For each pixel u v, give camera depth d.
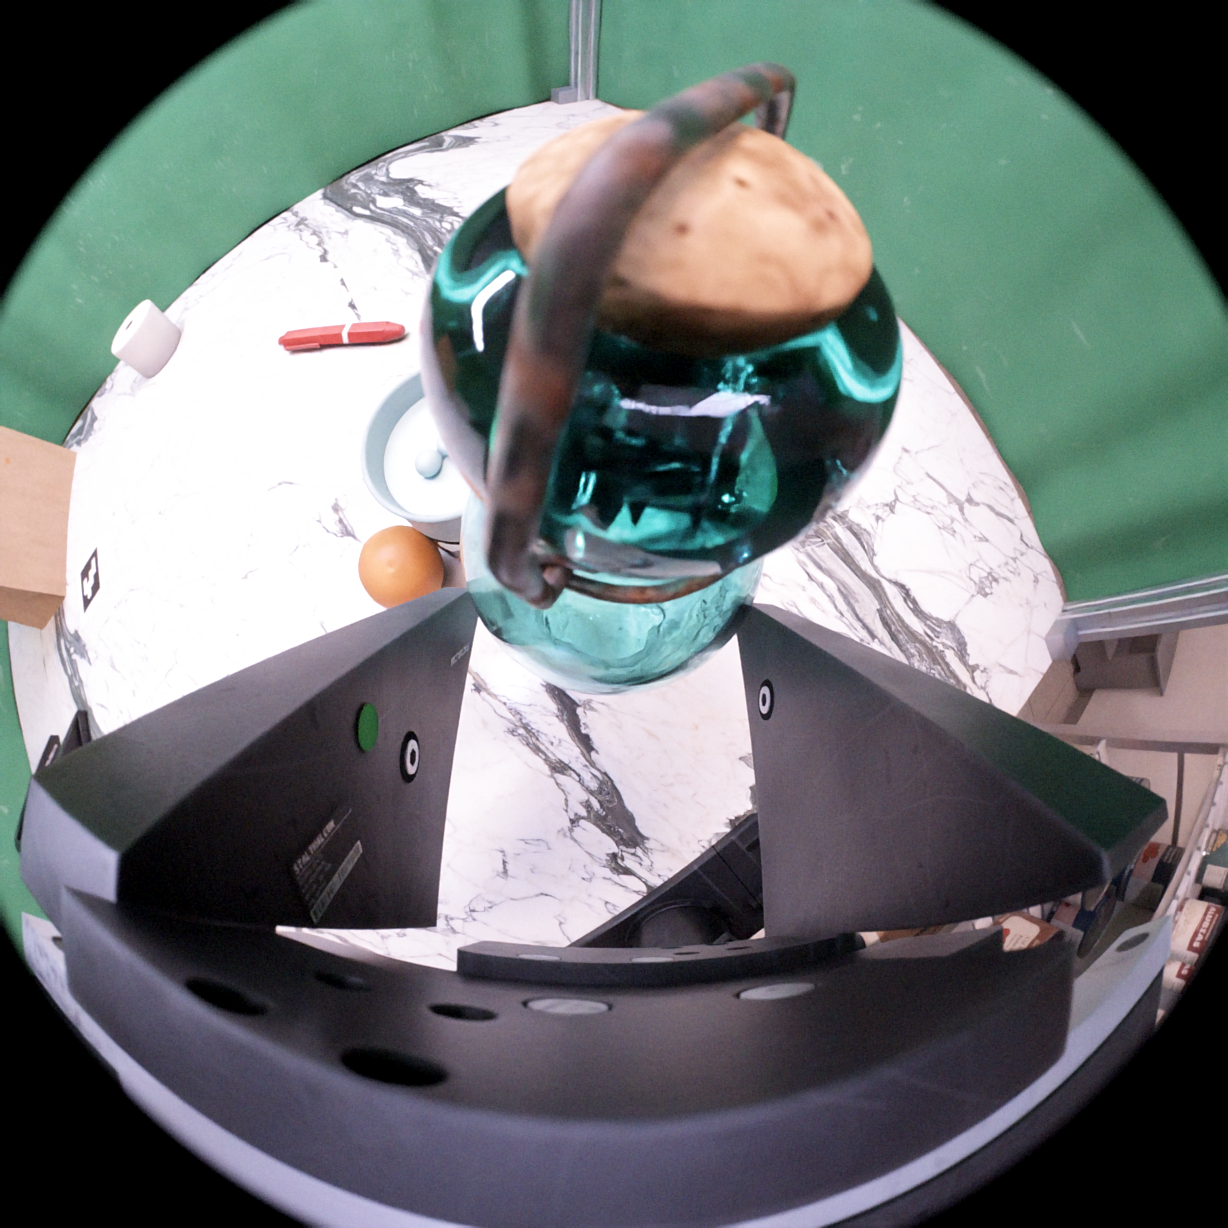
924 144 0.155
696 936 0.207
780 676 0.085
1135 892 0.322
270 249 0.307
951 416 0.313
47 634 0.242
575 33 0.223
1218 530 0.094
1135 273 0.073
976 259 0.204
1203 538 0.114
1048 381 0.219
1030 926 0.425
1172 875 0.231
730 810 0.270
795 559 0.289
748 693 0.102
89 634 0.251
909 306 0.304
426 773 0.073
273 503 0.277
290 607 0.270
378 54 0.158
